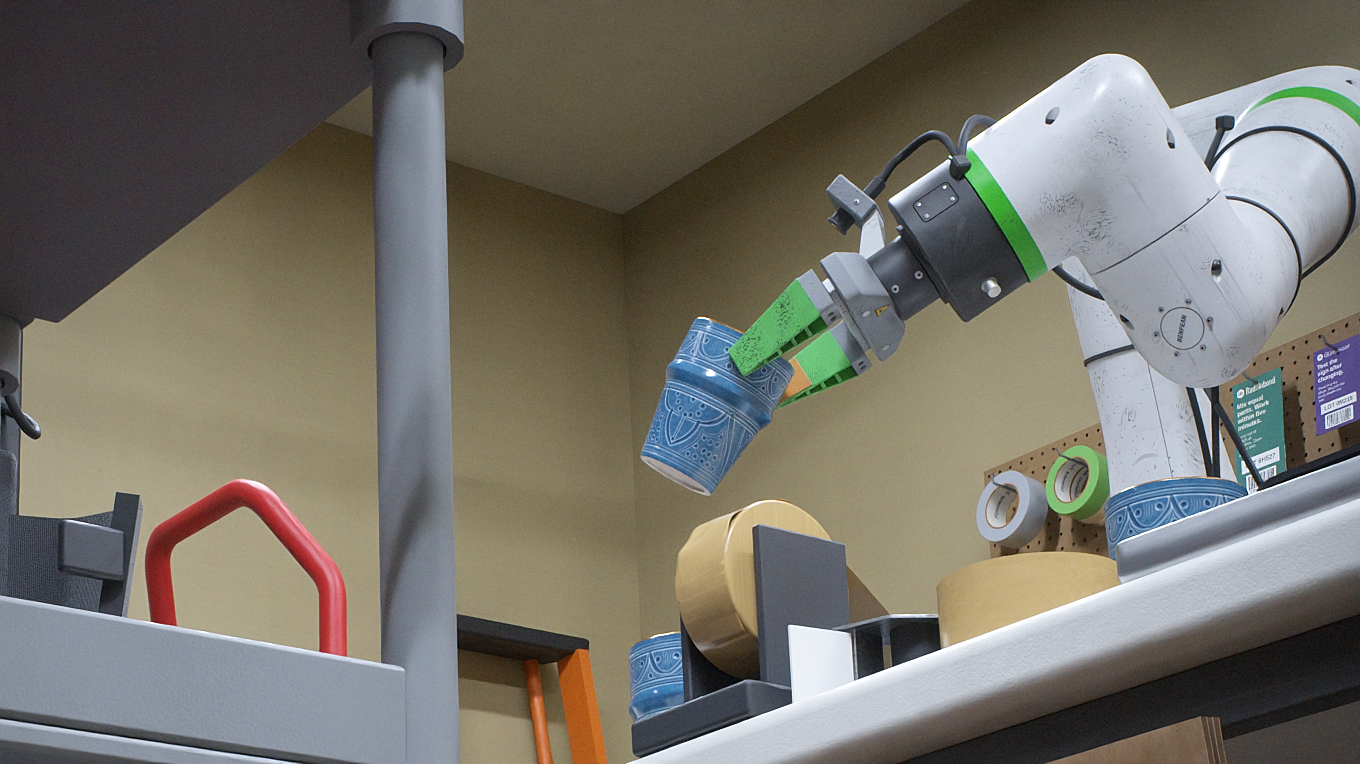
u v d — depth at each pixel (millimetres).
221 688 897
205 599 4905
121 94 1142
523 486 5431
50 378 4821
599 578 5494
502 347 5488
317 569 2413
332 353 5220
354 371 5242
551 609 5396
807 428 5192
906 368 4989
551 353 5565
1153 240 1815
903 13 5025
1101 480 4426
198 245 5089
